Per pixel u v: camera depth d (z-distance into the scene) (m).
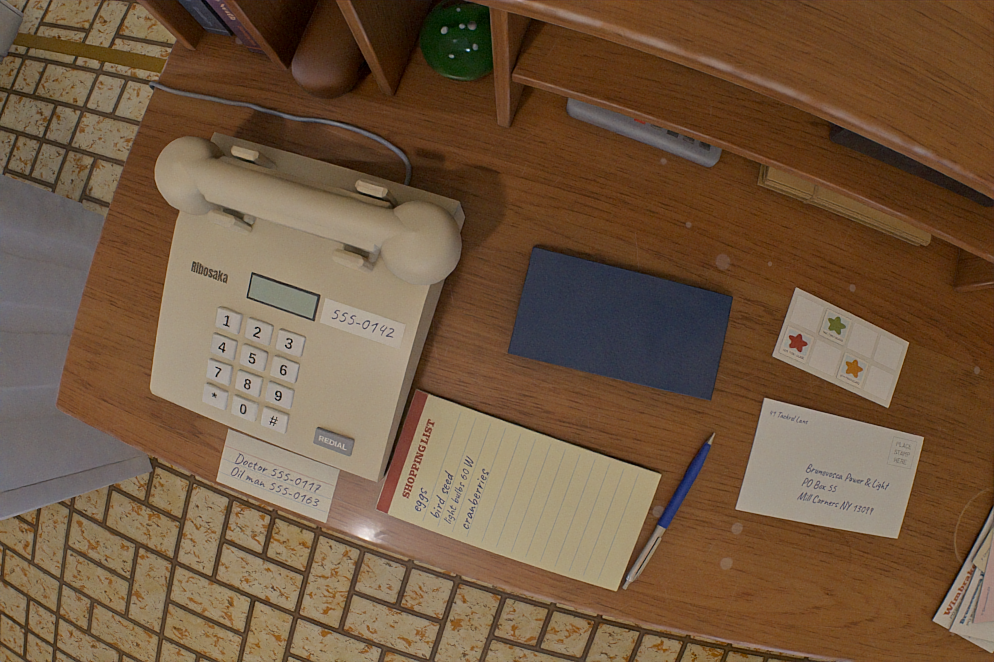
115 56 1.278
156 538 1.206
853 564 0.465
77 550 1.201
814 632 0.461
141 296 0.480
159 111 0.491
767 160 0.393
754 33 0.273
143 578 1.199
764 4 0.274
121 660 1.183
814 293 0.481
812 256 0.483
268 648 1.191
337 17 0.455
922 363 0.477
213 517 1.211
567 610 1.200
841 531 0.468
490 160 0.487
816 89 0.271
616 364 0.463
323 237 0.395
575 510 0.463
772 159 0.391
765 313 0.480
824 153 0.392
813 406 0.475
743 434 0.473
